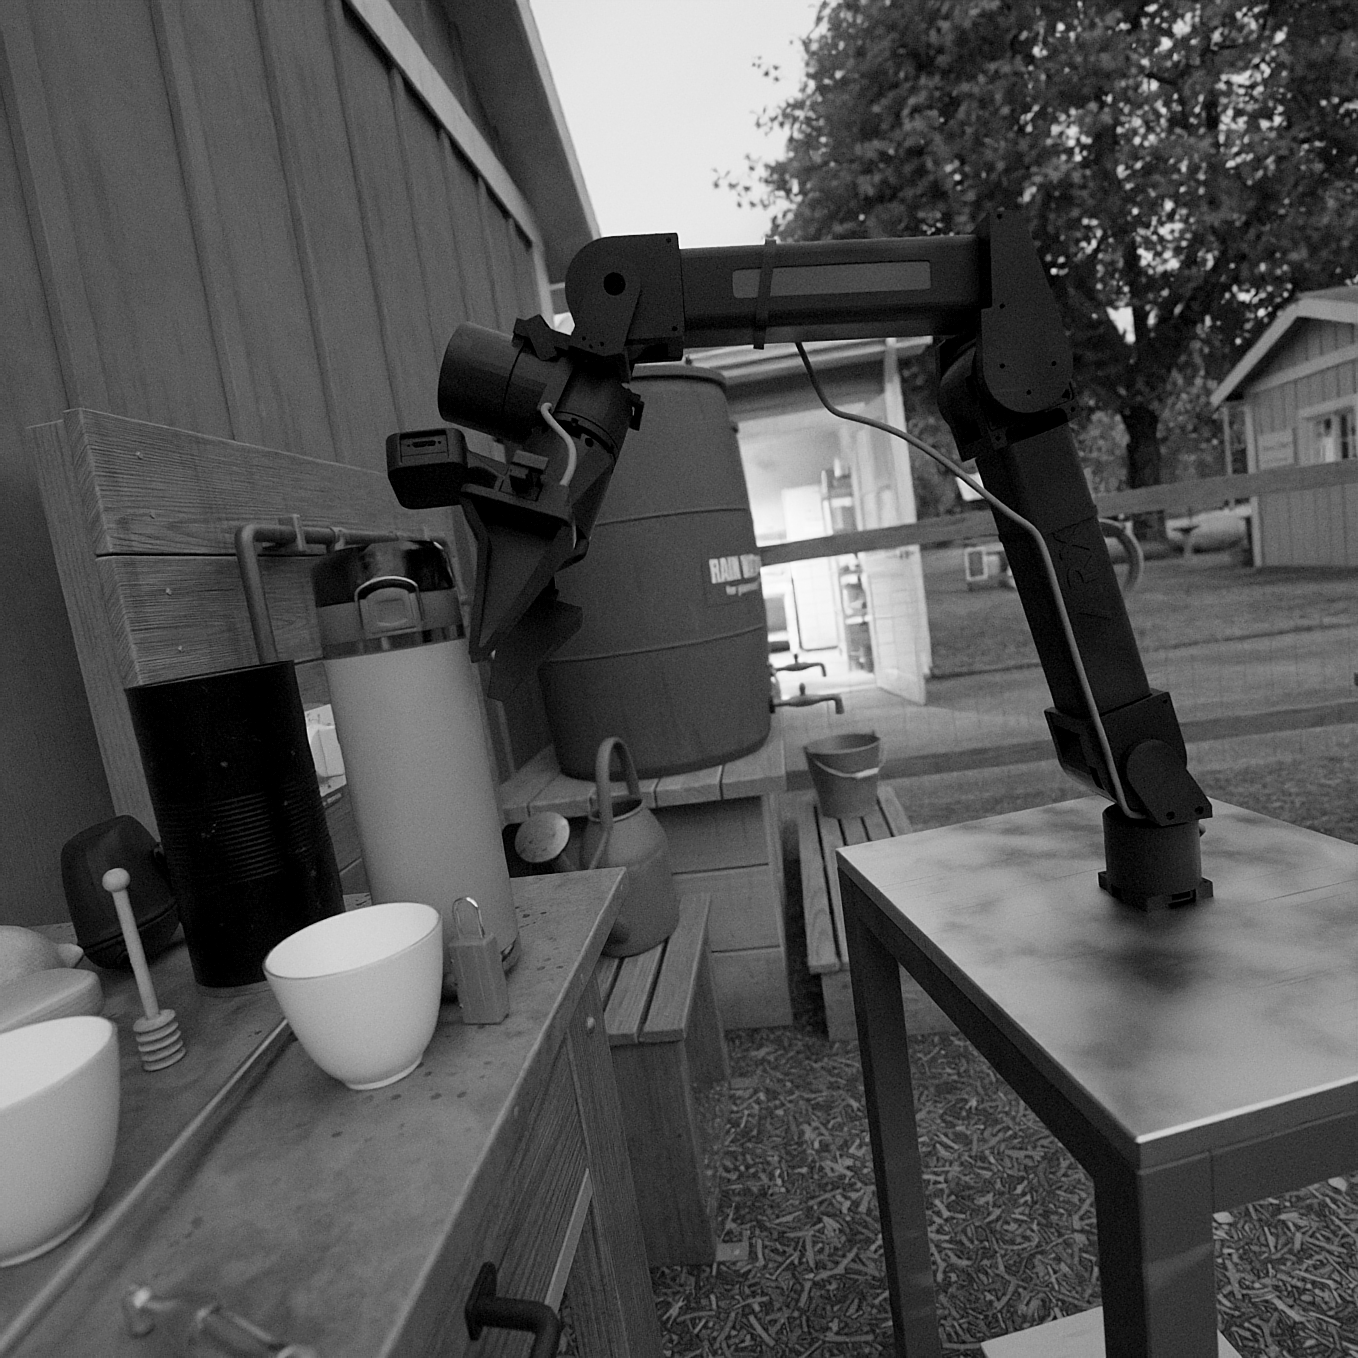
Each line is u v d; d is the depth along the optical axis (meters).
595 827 1.505
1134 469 17.341
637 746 1.831
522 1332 0.417
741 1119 1.635
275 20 1.443
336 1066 0.374
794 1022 1.956
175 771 0.493
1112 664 0.530
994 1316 1.131
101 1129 0.315
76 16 1.001
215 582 0.920
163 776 0.496
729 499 1.874
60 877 0.840
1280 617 6.895
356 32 1.820
